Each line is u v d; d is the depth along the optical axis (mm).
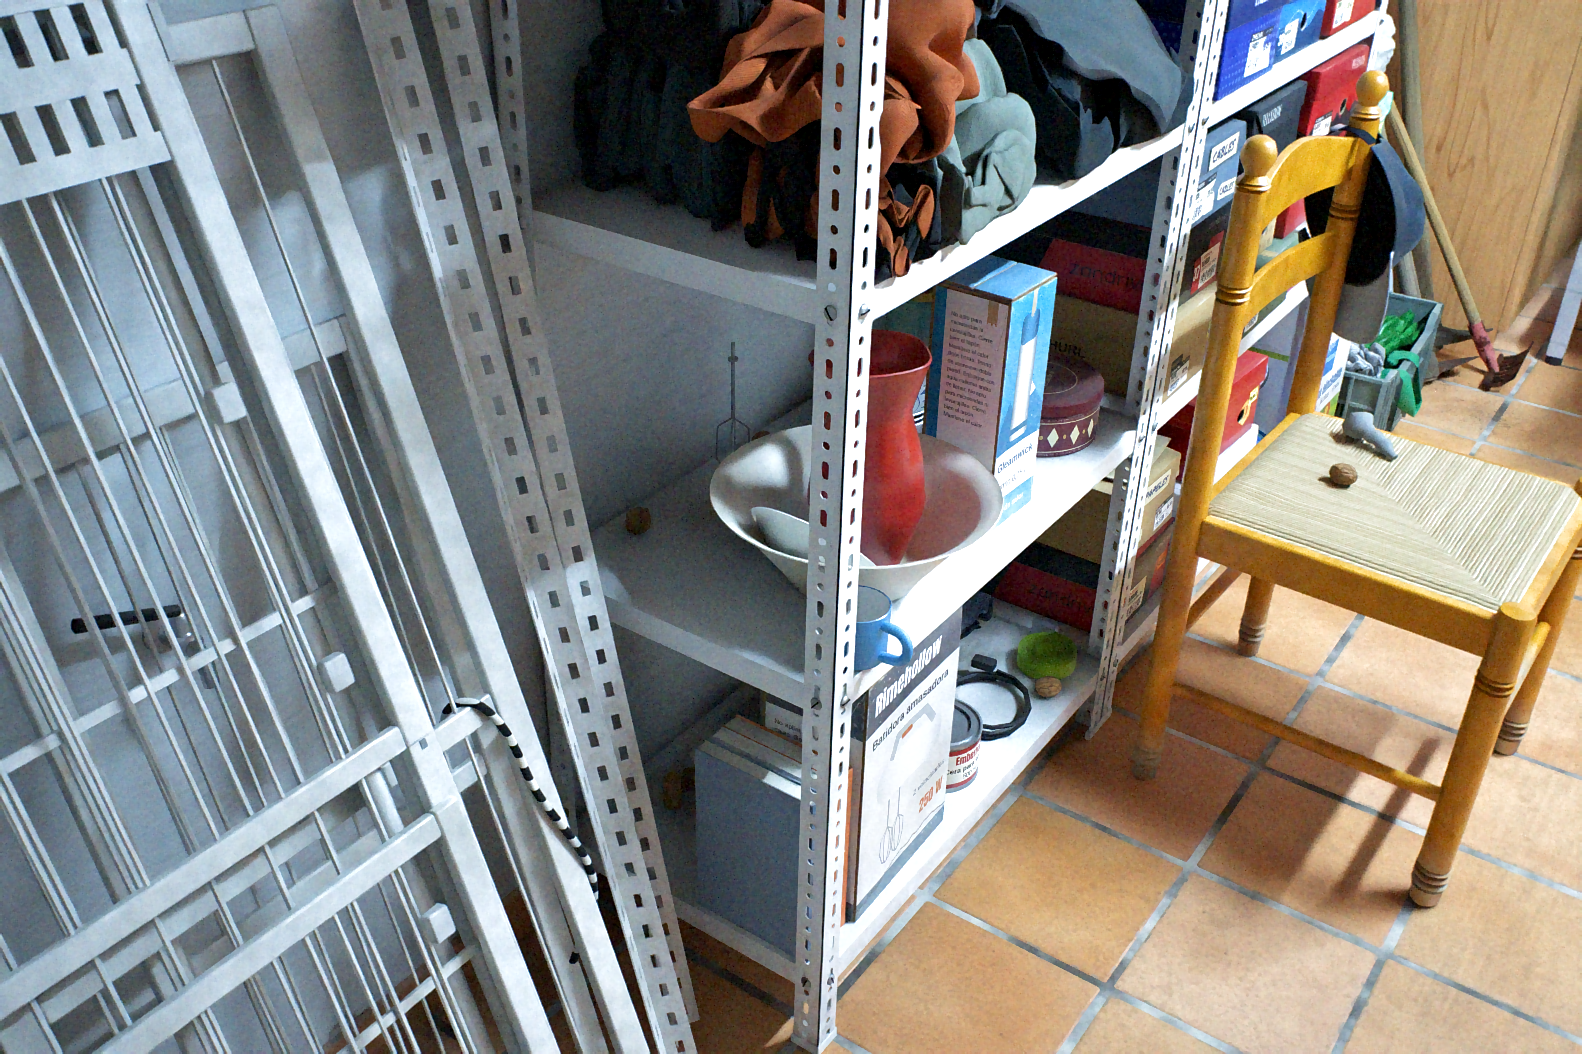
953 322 1628
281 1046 1173
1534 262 3425
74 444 1125
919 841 1828
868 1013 1770
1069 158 1489
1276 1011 1785
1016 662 2173
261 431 1126
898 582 1531
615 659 1551
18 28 957
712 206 1348
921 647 1638
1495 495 1971
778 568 1581
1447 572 1797
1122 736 2230
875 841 1700
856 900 1706
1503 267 3340
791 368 1978
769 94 1227
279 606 1099
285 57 1160
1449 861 1890
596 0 1459
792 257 1315
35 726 1118
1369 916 1922
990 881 1963
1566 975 1843
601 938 1435
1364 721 2273
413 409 1258
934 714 1738
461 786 1445
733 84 1226
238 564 1315
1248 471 2009
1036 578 2253
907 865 1808
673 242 1342
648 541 1690
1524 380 3356
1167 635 2006
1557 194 3380
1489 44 3170
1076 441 1884
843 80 1227
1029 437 1724
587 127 1448
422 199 1289
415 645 1540
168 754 1318
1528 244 3291
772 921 1675
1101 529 2147
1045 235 2000
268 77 1150
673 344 1743
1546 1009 1796
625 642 1859
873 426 1525
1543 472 2978
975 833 2043
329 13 1212
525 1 1383
